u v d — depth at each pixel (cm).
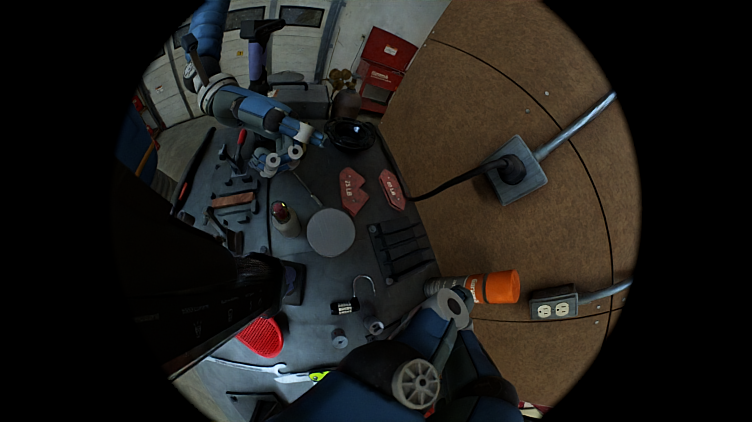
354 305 24.4
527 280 17.7
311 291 24.6
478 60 17.1
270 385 10.0
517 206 20.6
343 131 44.6
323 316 23.1
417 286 33.6
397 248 33.2
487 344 23.1
